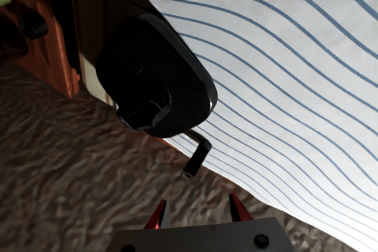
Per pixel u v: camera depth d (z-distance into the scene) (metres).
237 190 0.380
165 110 0.212
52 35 0.321
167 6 0.196
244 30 0.179
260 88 0.208
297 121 0.210
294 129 0.218
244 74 0.207
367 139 0.184
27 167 0.315
